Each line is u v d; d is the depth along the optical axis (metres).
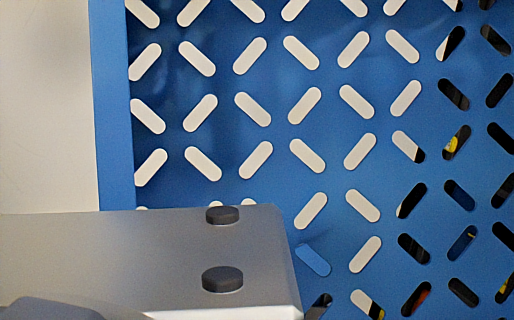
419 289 2.051
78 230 0.142
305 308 0.303
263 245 0.130
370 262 0.307
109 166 0.183
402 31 0.315
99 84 0.184
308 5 0.312
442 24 0.317
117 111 0.184
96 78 0.184
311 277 0.304
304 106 0.669
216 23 0.308
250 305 0.108
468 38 0.318
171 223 0.143
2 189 0.534
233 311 0.107
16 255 0.131
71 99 0.542
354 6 0.665
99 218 0.148
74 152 0.557
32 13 0.507
